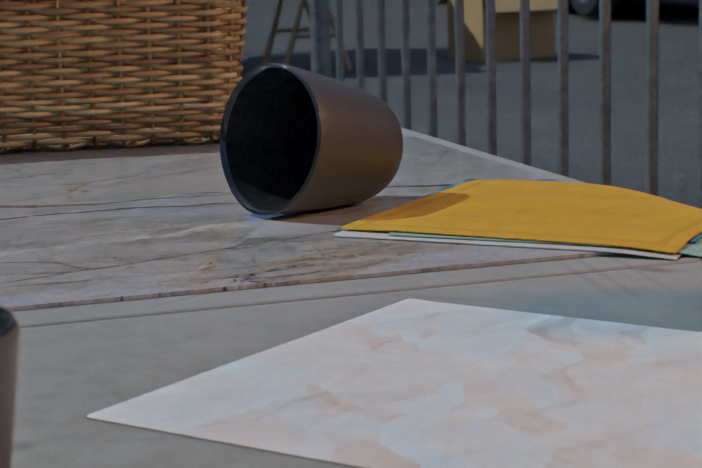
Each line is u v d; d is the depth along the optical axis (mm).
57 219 1019
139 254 902
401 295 796
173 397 631
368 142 1000
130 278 841
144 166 1236
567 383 636
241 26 1362
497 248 892
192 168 1219
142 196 1098
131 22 1323
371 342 706
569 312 752
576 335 708
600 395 618
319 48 3121
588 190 1044
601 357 672
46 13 1309
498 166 1187
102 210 1047
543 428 580
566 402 611
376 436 577
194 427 593
